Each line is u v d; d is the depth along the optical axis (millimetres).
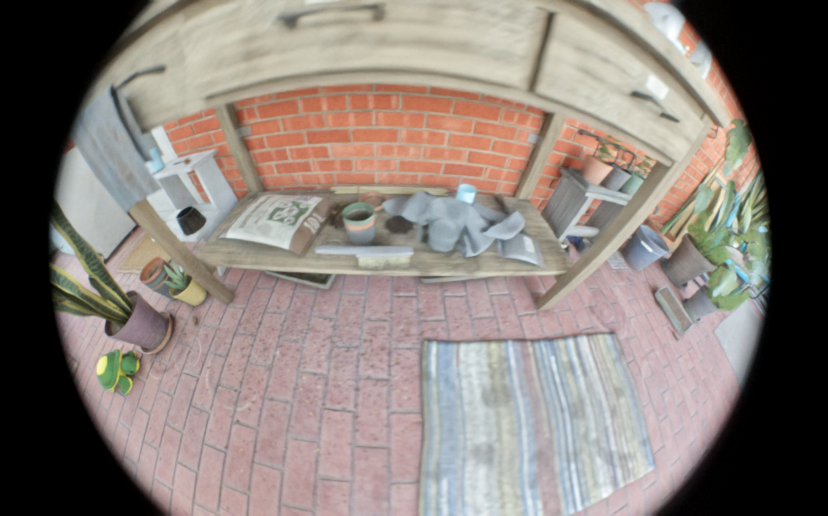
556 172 865
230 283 745
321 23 134
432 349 644
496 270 609
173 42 101
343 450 416
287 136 717
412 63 176
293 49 150
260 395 480
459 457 414
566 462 365
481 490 344
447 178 919
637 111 175
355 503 315
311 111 653
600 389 515
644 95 141
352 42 154
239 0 92
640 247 899
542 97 207
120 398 277
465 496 334
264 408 456
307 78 189
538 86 185
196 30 98
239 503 239
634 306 774
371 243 647
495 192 980
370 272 583
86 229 481
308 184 911
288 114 647
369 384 559
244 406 444
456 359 622
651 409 413
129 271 660
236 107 578
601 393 504
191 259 487
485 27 141
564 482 321
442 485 359
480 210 804
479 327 714
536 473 359
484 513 294
